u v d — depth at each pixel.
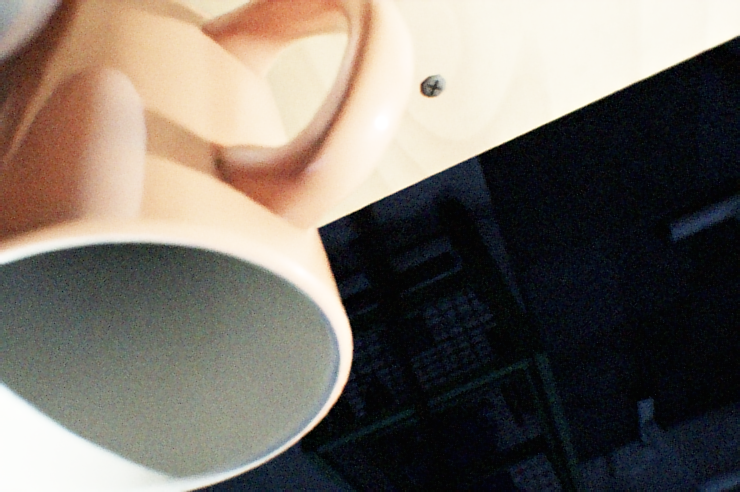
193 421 0.145
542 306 1.792
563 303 1.807
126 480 0.134
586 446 2.535
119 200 0.089
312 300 0.105
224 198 0.098
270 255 0.096
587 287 1.783
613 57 0.205
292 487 2.170
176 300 0.172
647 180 1.538
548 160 1.410
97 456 0.136
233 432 0.141
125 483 0.133
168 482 0.135
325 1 0.120
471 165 1.372
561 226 1.575
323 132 0.097
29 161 0.096
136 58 0.123
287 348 0.143
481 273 1.149
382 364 1.802
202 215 0.092
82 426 0.139
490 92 0.202
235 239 0.093
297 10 0.131
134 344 0.160
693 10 0.200
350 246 1.267
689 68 1.330
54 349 0.148
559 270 1.697
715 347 2.226
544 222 1.549
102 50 0.124
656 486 3.088
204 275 0.177
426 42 0.184
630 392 2.302
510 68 0.198
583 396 2.232
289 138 0.195
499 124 0.212
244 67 0.149
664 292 1.900
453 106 0.202
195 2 0.161
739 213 1.617
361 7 0.106
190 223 0.090
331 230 1.400
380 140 0.102
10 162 0.097
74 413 0.140
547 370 1.050
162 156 0.100
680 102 1.390
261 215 0.102
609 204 1.563
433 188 1.390
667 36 0.204
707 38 0.209
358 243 1.266
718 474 2.202
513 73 0.199
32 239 0.083
